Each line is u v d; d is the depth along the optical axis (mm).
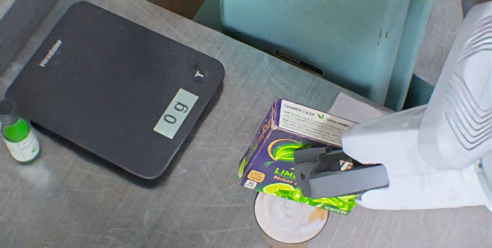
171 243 894
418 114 472
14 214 911
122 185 927
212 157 943
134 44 996
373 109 965
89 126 943
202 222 905
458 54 396
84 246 893
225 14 1065
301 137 554
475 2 424
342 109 966
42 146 952
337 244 887
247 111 971
